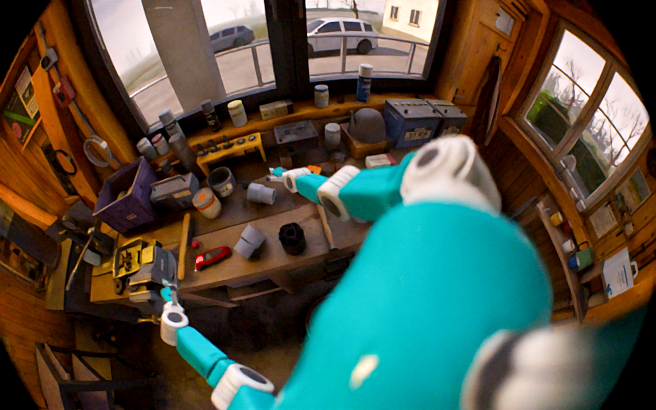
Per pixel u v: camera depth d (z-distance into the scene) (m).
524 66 0.649
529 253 0.060
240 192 0.771
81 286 0.515
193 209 0.734
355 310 0.073
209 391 0.919
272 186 0.782
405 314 0.057
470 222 0.070
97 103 0.366
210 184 0.740
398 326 0.055
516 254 0.058
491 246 0.062
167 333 0.255
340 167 0.729
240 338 1.178
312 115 0.850
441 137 0.895
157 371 0.917
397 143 0.861
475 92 1.052
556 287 0.819
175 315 0.290
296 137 0.735
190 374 0.972
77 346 0.701
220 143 0.811
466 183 0.112
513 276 0.053
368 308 0.068
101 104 0.393
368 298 0.073
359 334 0.062
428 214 0.082
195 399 0.855
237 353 1.115
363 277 0.089
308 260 0.644
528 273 0.054
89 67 0.242
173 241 0.657
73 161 0.404
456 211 0.076
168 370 0.948
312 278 1.101
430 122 0.783
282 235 0.574
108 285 0.526
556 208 0.772
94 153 0.566
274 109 0.778
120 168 0.617
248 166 0.846
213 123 0.732
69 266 0.460
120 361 0.738
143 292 0.420
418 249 0.074
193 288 0.587
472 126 1.186
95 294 0.487
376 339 0.056
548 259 0.953
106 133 0.463
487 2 0.365
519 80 0.772
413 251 0.075
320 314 0.099
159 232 0.677
